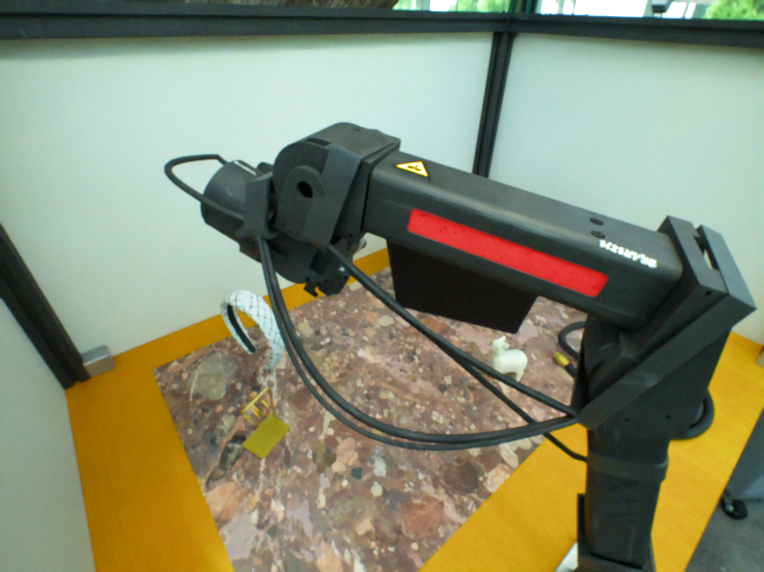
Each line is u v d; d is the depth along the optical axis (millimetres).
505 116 1094
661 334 209
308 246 309
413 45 860
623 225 238
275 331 653
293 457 589
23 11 452
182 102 630
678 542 507
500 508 536
